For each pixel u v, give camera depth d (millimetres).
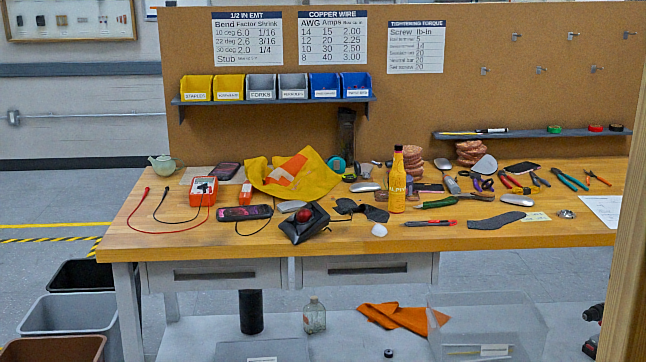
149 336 3019
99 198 4703
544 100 2550
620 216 469
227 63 2427
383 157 2592
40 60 5023
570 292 3373
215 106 2481
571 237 1933
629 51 2502
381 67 2467
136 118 5224
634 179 448
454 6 2404
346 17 2395
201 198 2112
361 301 3303
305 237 1879
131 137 5275
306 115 2514
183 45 2396
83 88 5116
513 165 2518
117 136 5265
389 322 2712
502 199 2168
